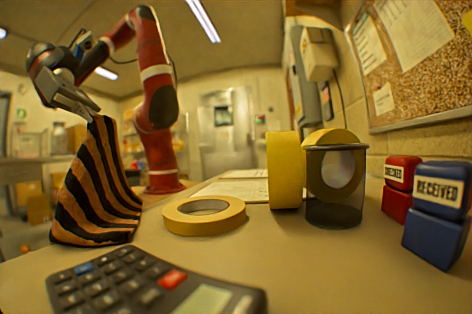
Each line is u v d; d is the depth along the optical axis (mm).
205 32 1928
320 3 457
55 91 128
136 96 3585
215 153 3082
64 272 54
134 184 1610
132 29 421
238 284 79
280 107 2943
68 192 128
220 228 187
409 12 133
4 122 753
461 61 67
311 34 593
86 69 330
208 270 116
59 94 135
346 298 65
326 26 599
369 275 77
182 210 248
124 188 262
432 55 127
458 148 114
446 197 52
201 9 1393
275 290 88
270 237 170
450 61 90
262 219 225
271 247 149
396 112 283
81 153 164
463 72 70
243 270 115
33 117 1362
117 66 2264
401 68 228
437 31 91
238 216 208
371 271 80
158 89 451
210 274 110
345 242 131
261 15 1640
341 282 81
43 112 1576
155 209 275
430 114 172
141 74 441
